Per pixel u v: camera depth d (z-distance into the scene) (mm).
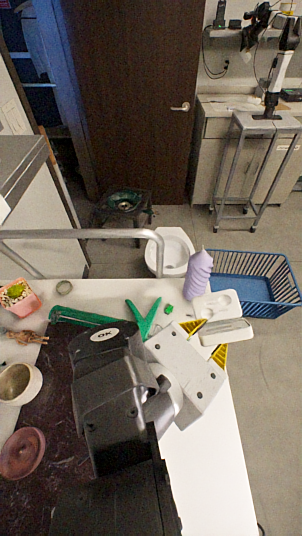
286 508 1000
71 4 1295
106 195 1924
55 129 2434
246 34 1455
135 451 135
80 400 120
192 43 1427
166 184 2243
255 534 378
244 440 1153
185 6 1303
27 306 614
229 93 1992
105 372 129
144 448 136
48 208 1179
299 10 1612
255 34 1420
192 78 1569
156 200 2399
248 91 1982
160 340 239
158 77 1564
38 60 2434
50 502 401
